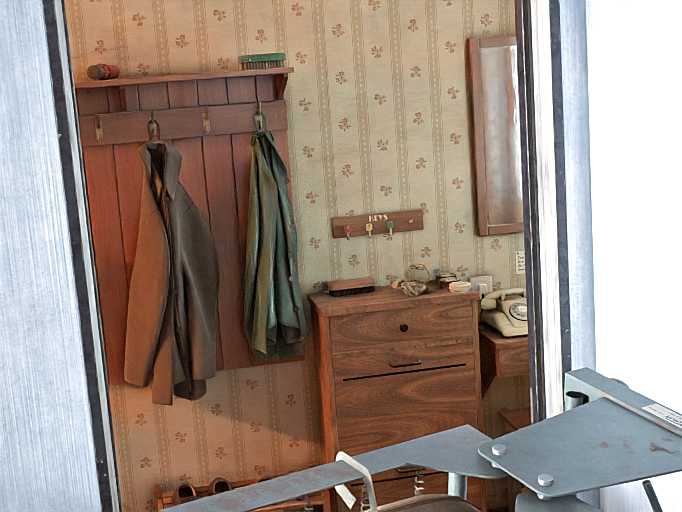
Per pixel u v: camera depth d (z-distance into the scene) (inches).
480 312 156.73
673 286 72.49
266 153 142.23
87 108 140.58
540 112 83.48
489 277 155.20
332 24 145.64
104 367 82.66
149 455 150.31
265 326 142.27
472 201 153.72
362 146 149.21
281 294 142.98
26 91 74.22
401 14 147.30
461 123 151.51
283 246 142.91
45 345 77.31
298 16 144.56
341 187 149.56
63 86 74.62
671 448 41.58
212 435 151.66
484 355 151.98
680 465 40.26
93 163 141.87
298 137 147.22
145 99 141.87
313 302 145.74
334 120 147.83
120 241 144.23
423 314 143.73
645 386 78.13
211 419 151.26
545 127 83.23
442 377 145.75
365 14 146.31
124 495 150.53
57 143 75.20
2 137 74.40
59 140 75.15
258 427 152.83
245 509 38.55
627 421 43.90
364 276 152.32
